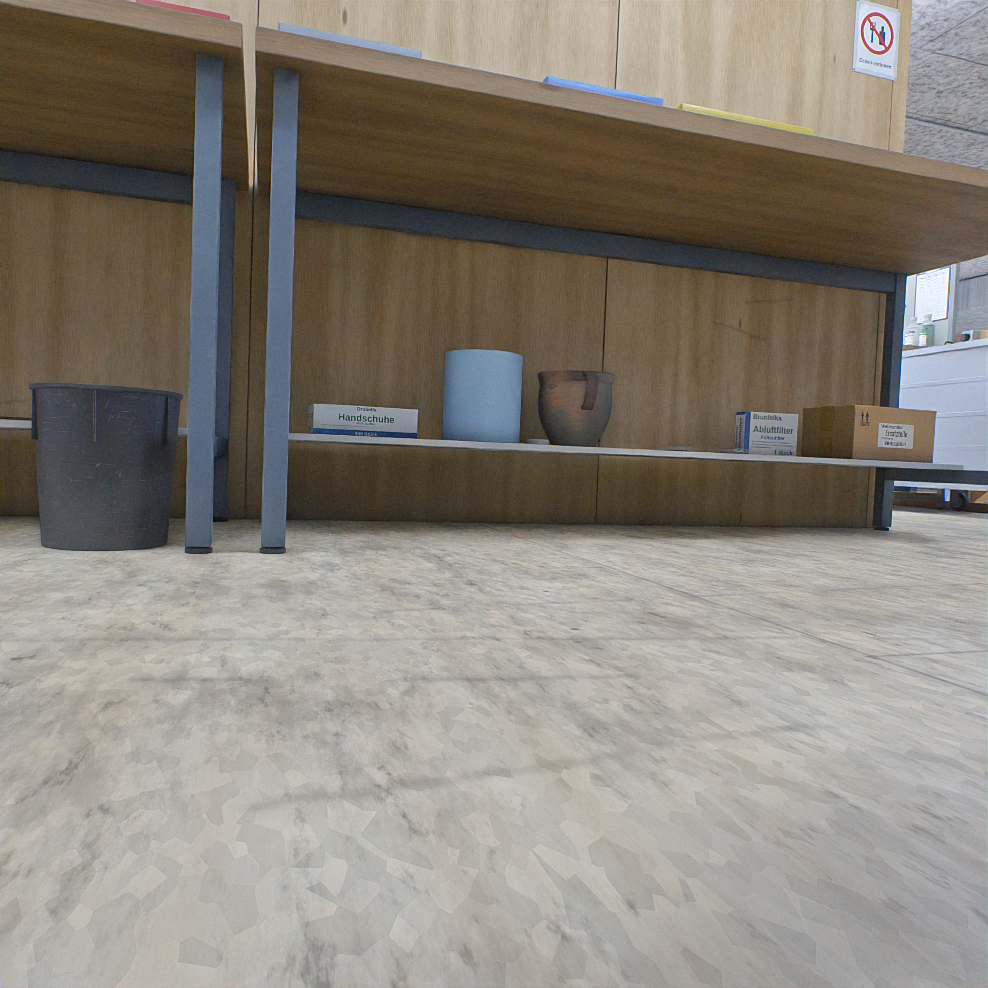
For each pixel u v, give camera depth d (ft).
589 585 3.583
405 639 2.386
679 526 7.342
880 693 2.005
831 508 8.001
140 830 1.137
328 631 2.451
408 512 6.681
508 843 1.143
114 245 5.897
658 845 1.155
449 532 5.849
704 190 5.673
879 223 6.259
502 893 1.010
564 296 7.004
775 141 4.878
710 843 1.167
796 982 0.858
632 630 2.647
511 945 0.903
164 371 6.047
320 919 0.938
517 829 1.187
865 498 8.123
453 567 3.992
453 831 1.172
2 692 1.733
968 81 13.473
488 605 2.994
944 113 14.693
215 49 3.946
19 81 4.384
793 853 1.147
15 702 1.670
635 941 0.920
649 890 1.031
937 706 1.911
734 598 3.384
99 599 2.809
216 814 1.196
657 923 0.958
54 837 1.107
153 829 1.142
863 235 6.590
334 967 0.852
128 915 0.931
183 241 6.039
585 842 1.155
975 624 3.006
